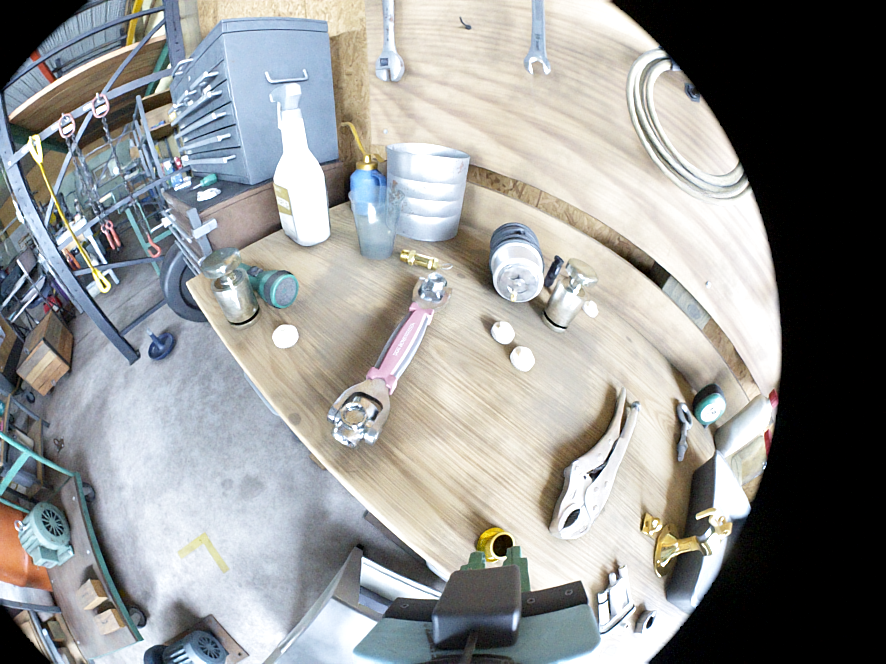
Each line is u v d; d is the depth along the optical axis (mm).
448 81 295
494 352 291
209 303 380
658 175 130
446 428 238
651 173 139
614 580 89
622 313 311
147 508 853
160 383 1311
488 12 128
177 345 1494
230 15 443
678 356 218
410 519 188
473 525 177
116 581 561
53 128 316
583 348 283
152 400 1238
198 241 520
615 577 91
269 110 436
